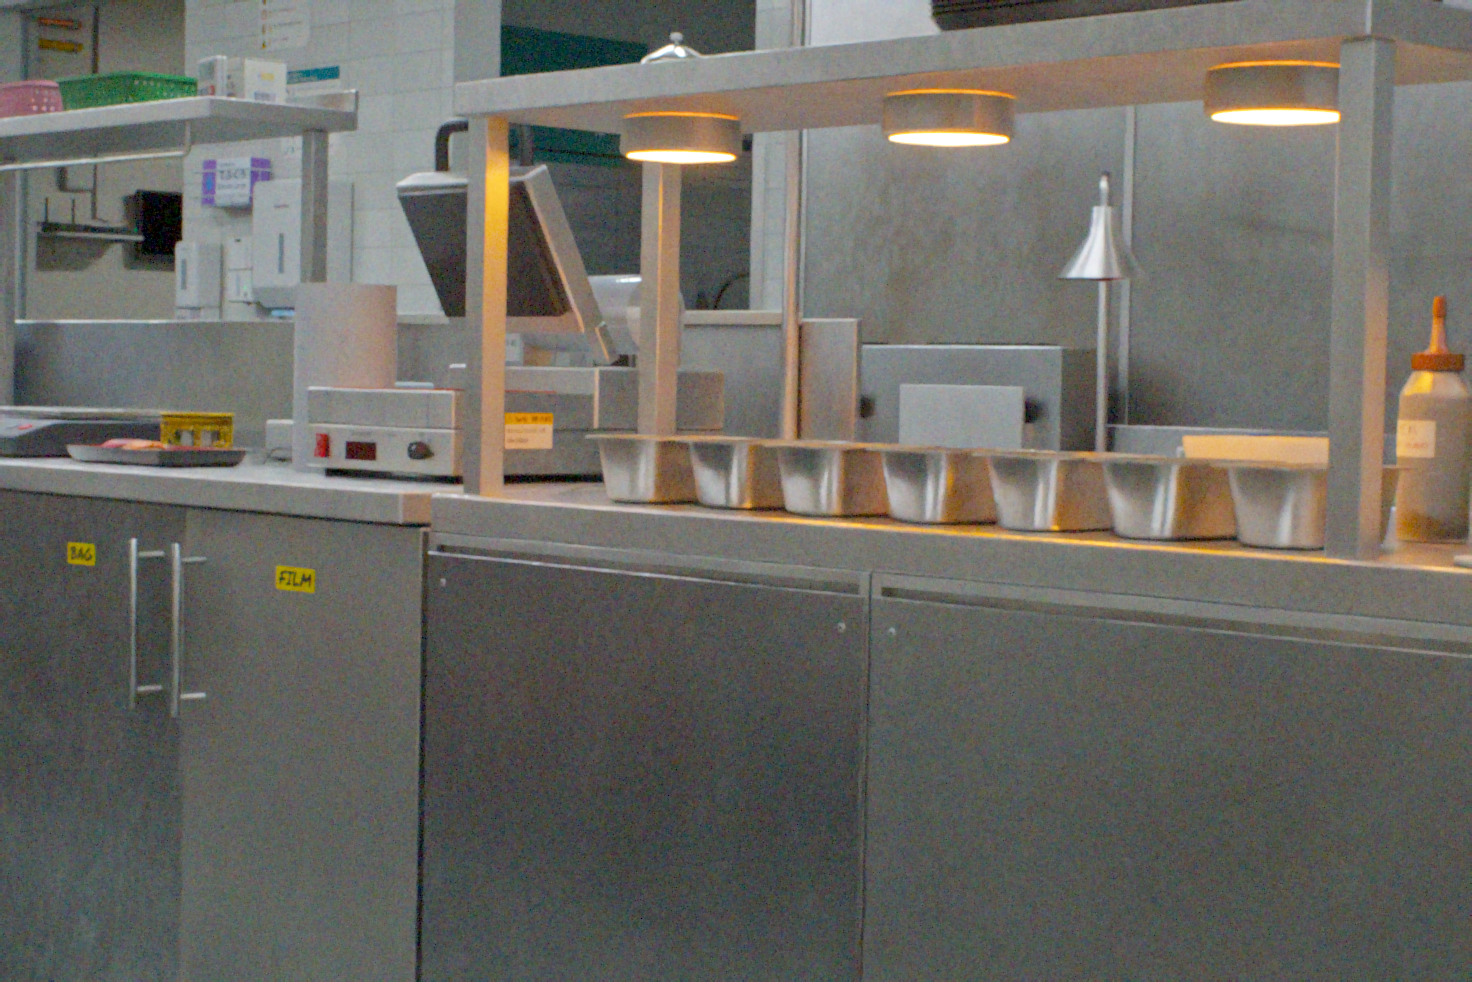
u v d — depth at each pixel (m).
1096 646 2.147
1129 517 2.201
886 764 2.313
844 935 2.353
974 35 2.240
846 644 2.346
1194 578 2.082
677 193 2.917
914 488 2.369
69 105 4.237
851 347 3.284
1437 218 4.808
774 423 3.382
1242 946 2.049
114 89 4.101
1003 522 2.301
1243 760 2.046
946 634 2.262
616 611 2.564
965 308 5.616
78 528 3.341
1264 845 2.034
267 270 7.226
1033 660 2.194
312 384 3.266
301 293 3.276
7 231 4.687
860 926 2.344
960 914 2.255
